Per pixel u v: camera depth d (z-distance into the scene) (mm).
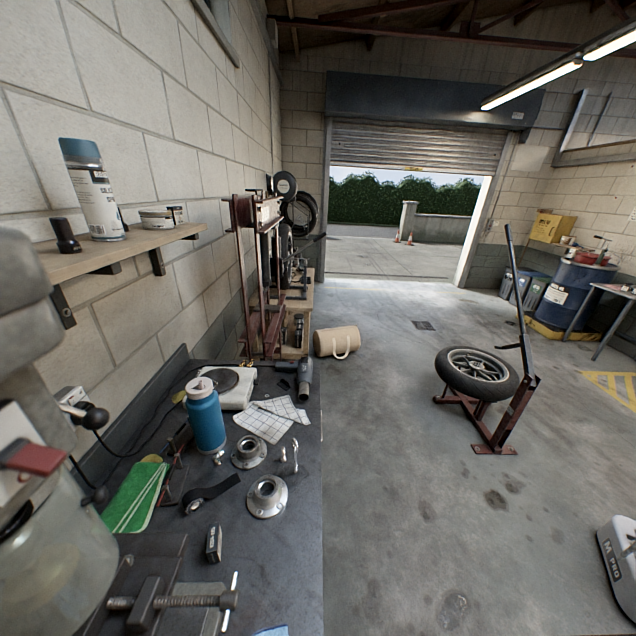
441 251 8777
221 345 1721
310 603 530
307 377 1069
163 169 1008
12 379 192
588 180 3812
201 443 780
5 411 182
